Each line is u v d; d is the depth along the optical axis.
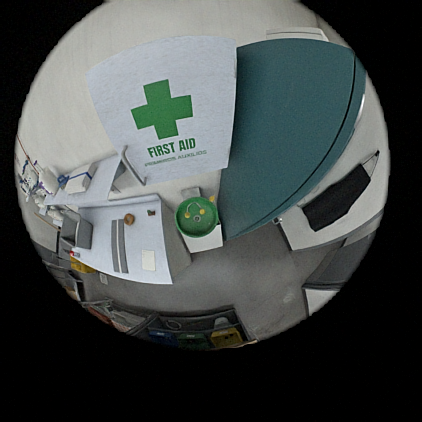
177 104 0.242
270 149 0.249
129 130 0.248
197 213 0.738
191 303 0.527
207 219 0.700
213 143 0.359
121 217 0.661
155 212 0.717
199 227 0.660
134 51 0.114
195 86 0.220
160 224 0.651
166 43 0.125
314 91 0.082
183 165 0.396
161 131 0.281
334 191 0.388
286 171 0.204
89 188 0.292
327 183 0.494
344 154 0.301
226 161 0.441
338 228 0.262
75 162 0.361
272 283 0.586
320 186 0.576
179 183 0.745
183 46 0.140
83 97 0.200
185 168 0.410
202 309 0.442
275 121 0.205
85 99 0.211
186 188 0.811
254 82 0.220
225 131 0.336
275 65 0.130
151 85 0.189
